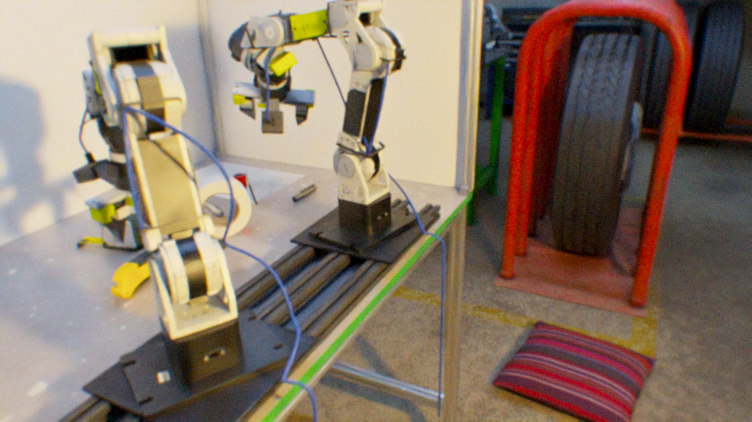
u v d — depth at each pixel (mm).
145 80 586
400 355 2075
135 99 585
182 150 635
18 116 1091
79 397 687
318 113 1430
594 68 2274
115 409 648
